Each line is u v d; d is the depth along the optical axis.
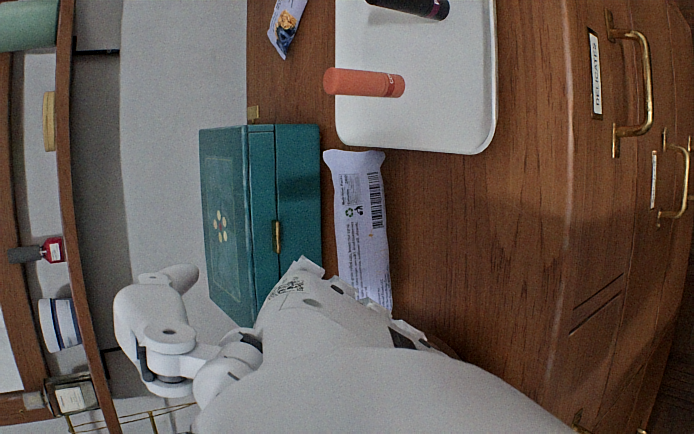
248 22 0.567
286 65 0.491
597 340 0.359
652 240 0.447
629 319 0.427
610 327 0.380
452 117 0.301
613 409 0.474
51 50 0.435
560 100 0.233
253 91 0.570
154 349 0.103
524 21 0.243
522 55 0.249
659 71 0.423
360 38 0.368
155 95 0.532
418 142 0.314
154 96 0.531
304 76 0.461
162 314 0.120
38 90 0.435
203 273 0.606
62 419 0.488
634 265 0.404
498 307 0.290
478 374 0.061
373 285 0.355
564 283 0.248
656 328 0.562
